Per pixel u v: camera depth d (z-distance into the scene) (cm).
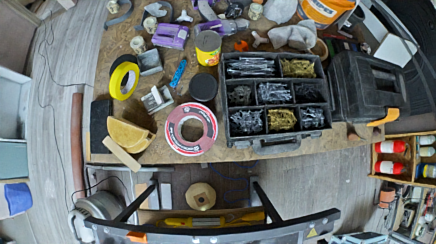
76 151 123.2
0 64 94.0
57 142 133.5
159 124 56.1
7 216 85.2
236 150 55.0
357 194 123.7
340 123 55.1
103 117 54.0
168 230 51.7
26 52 141.2
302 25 58.7
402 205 108.7
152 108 54.3
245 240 48.4
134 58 58.4
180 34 53.3
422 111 63.2
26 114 135.7
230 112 49.4
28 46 142.4
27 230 121.6
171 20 57.4
